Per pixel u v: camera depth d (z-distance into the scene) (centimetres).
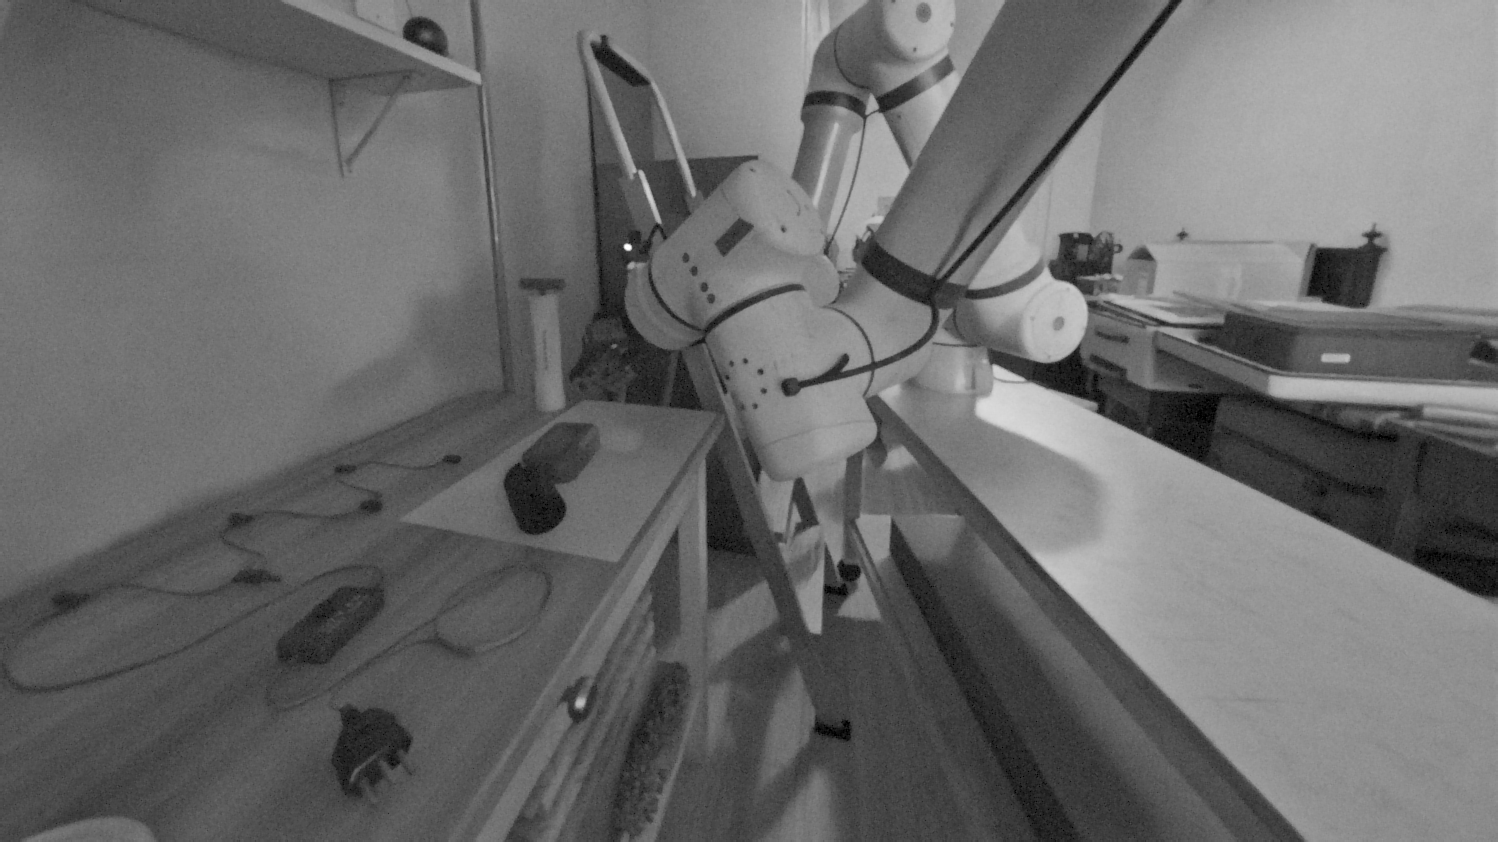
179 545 50.0
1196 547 54.6
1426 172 249.3
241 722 31.5
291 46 58.6
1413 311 152.5
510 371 106.1
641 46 179.7
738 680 110.7
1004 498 65.1
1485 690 37.3
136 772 28.6
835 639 121.7
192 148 56.4
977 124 35.5
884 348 42.6
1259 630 43.2
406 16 83.2
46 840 24.0
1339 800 30.2
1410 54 258.3
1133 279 235.9
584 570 45.5
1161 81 459.8
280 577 43.9
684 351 92.5
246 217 61.7
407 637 38.1
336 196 72.7
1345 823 29.0
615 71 108.8
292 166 66.7
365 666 34.5
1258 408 131.3
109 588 43.8
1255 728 34.7
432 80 71.6
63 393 47.6
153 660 36.1
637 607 87.2
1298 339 115.4
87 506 49.4
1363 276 270.9
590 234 147.7
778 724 100.6
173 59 54.5
